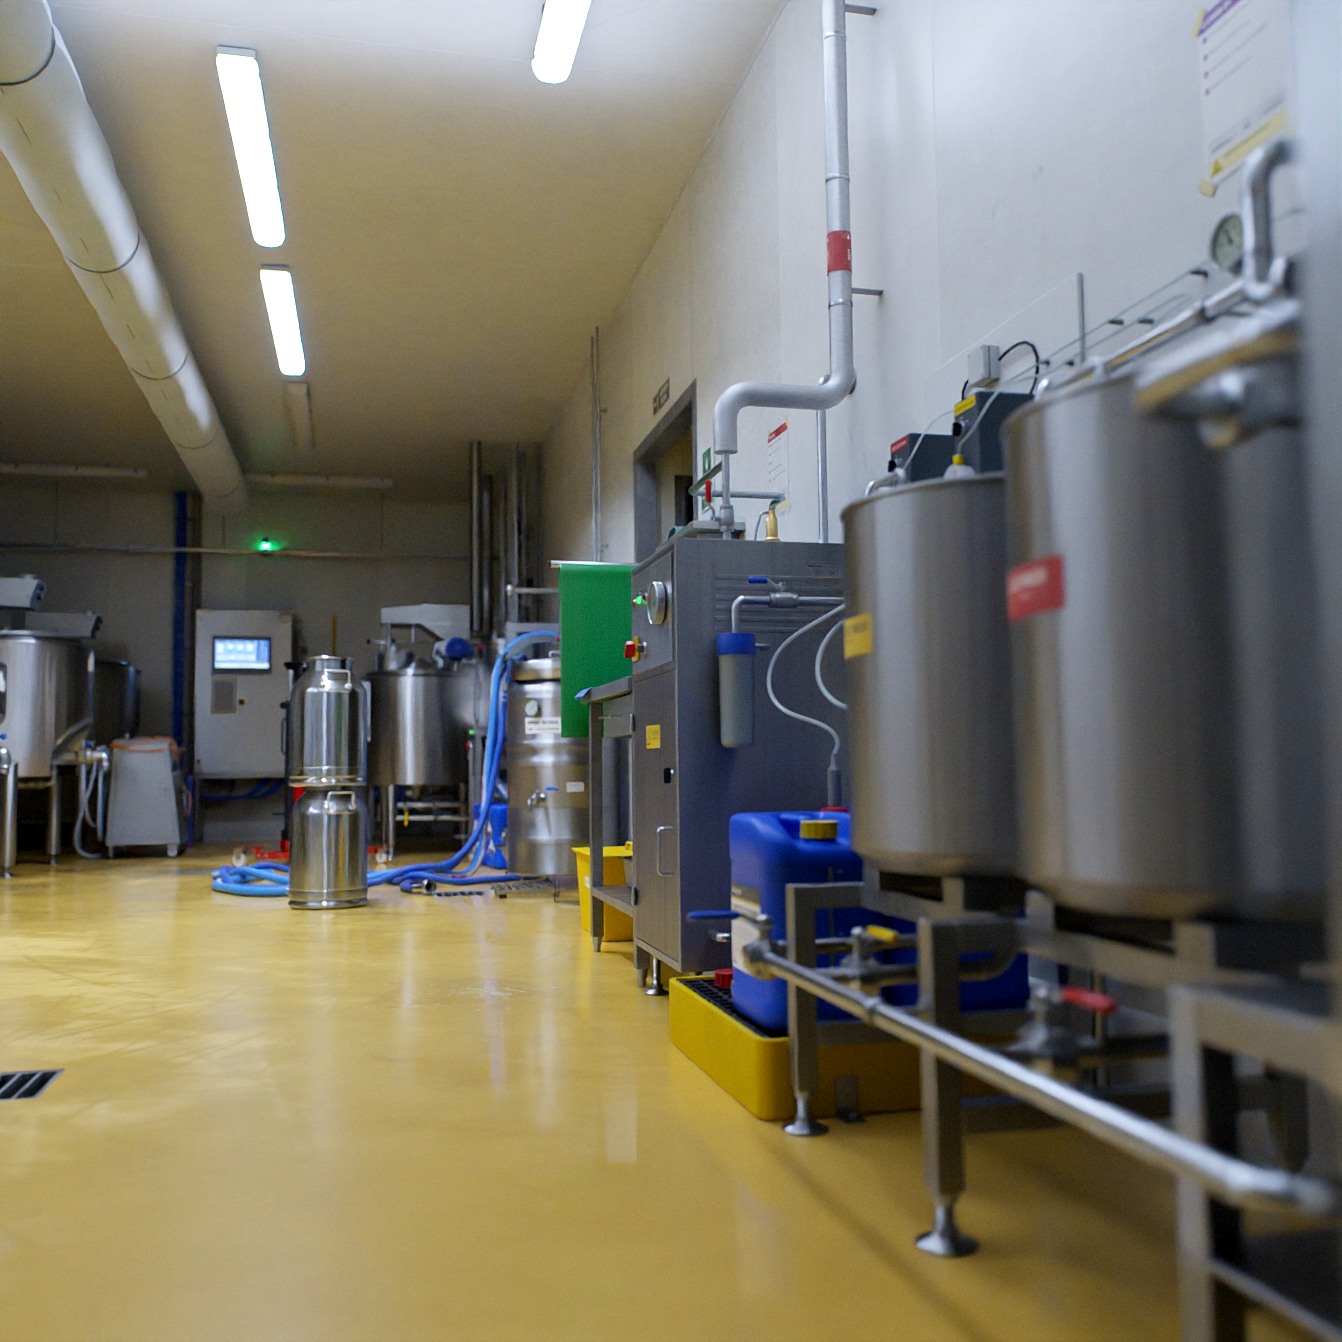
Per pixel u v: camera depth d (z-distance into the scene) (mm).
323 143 5194
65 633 10299
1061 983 2292
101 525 11469
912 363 3240
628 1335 1383
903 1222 1713
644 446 6343
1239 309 2027
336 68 4640
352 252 6291
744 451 4676
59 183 4508
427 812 11956
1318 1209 912
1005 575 1776
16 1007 3374
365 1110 2310
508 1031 2988
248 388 8504
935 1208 1765
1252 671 1247
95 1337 1394
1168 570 1289
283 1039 2930
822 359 3880
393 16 4324
